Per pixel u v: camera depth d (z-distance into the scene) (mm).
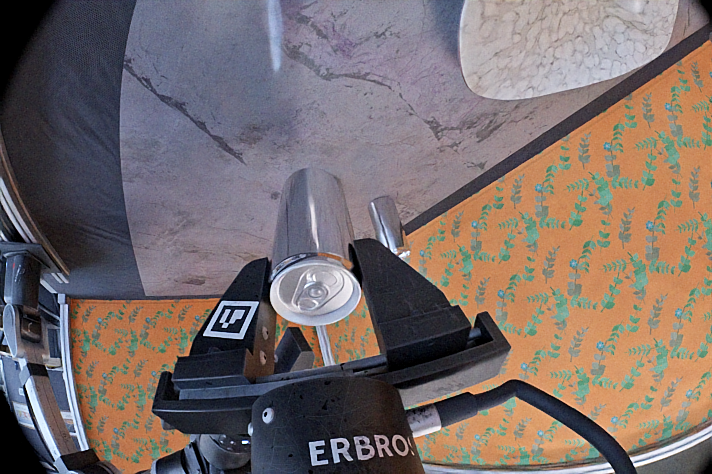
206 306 790
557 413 73
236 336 108
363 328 864
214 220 404
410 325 101
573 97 329
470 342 114
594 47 208
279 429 62
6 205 117
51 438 109
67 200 219
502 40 185
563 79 246
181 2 117
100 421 391
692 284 252
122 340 556
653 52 175
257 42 178
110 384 471
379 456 58
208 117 229
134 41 123
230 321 115
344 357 935
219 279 661
